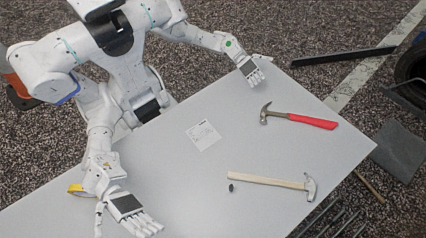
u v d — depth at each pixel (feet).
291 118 3.414
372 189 5.340
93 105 2.940
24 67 2.031
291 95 3.735
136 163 3.148
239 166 3.107
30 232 2.708
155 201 2.878
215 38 3.737
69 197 2.917
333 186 2.949
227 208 2.823
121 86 2.797
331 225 4.975
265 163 3.125
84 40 2.099
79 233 2.696
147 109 3.477
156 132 3.401
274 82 3.885
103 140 2.610
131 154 3.219
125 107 3.133
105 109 2.883
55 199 2.906
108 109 2.869
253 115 3.539
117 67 2.528
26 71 2.028
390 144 5.924
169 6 2.543
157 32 3.404
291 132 3.373
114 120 2.931
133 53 2.534
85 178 2.226
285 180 2.935
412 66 6.106
